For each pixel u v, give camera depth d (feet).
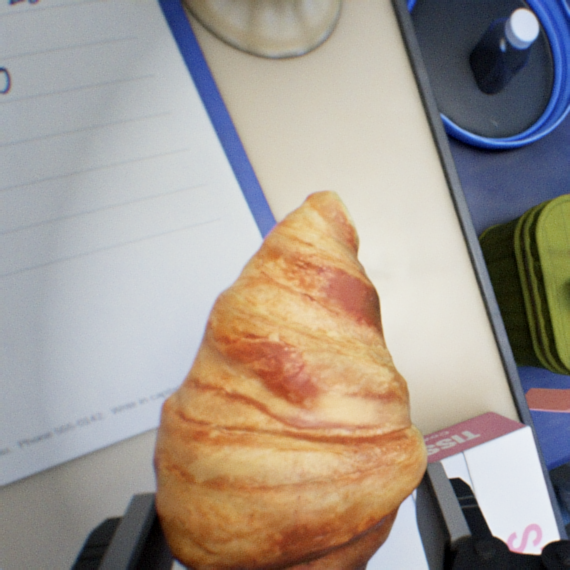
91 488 0.913
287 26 0.957
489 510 0.989
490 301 1.161
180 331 0.941
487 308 1.164
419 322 1.120
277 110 0.999
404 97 1.089
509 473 1.002
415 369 1.121
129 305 0.910
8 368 0.852
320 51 1.024
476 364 1.175
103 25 0.881
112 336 0.903
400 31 1.080
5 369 0.850
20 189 0.848
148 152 0.912
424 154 1.109
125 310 0.909
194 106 0.935
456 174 1.118
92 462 0.912
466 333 1.163
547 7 1.796
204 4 0.920
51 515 0.893
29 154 0.851
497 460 0.991
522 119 1.817
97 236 0.889
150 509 0.431
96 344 0.895
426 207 1.116
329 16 1.004
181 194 0.933
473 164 1.765
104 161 0.889
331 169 1.040
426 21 1.675
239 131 0.976
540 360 1.508
